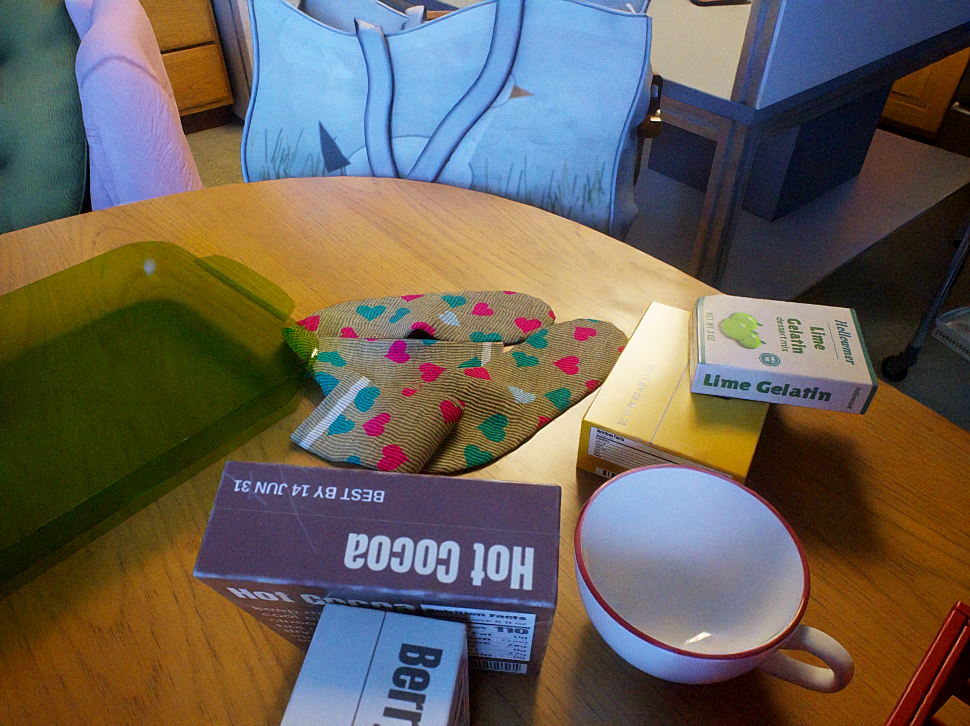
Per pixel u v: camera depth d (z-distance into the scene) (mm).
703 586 371
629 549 378
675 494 373
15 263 624
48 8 1024
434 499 235
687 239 1680
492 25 739
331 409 473
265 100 822
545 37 735
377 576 223
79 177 1051
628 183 854
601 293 587
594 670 348
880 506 422
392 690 215
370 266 619
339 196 715
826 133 1678
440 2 1339
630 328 551
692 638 351
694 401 429
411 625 230
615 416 419
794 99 990
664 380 443
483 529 229
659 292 587
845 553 397
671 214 1770
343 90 797
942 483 435
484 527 229
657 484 371
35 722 331
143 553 399
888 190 1857
